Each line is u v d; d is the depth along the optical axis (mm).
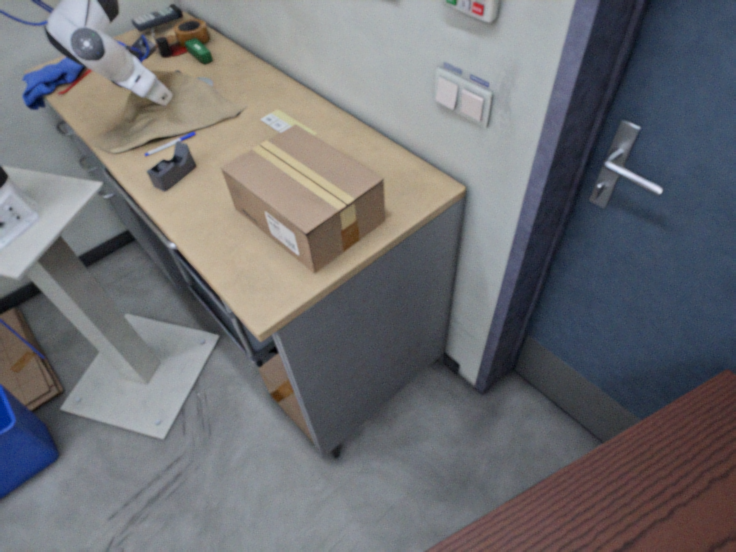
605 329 1368
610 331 1357
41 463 1706
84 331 1648
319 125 1407
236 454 1735
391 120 1317
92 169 1747
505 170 1098
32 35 1690
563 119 908
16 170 1401
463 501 1601
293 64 1543
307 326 1083
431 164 1290
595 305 1346
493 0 863
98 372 1955
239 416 1823
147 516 1622
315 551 1533
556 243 1293
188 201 1234
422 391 1847
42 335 2094
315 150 1129
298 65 1523
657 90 912
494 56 952
